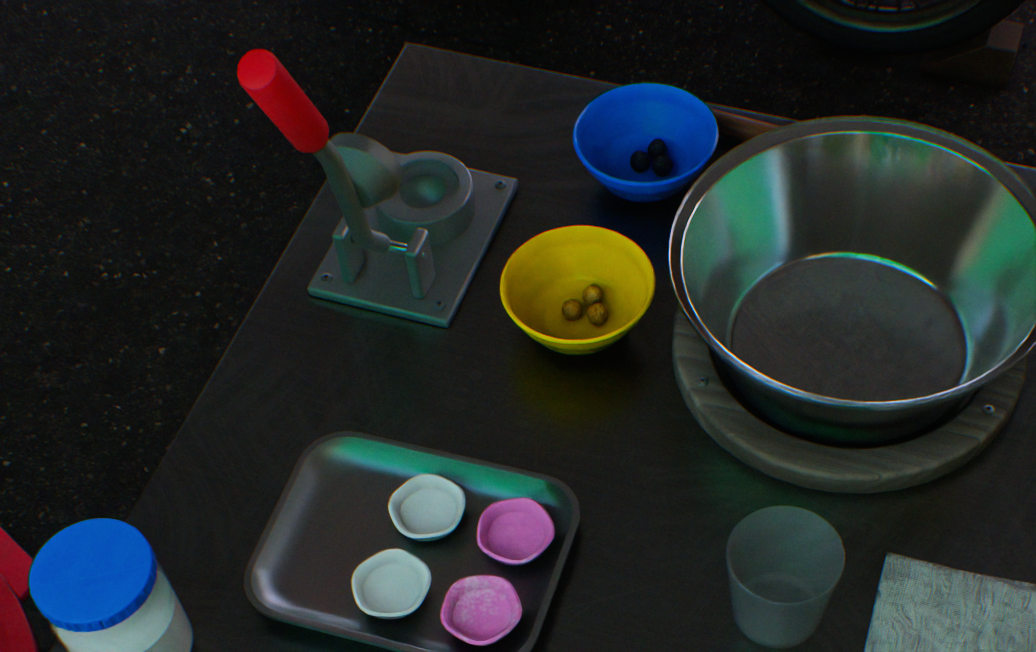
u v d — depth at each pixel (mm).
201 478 1056
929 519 1008
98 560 903
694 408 1054
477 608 981
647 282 1078
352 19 2529
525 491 1026
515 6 2526
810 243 1119
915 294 1107
